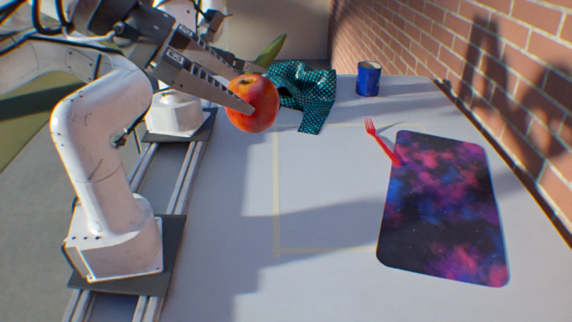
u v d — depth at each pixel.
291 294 0.528
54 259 1.639
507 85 0.843
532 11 0.690
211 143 0.898
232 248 0.608
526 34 0.729
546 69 0.672
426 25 1.345
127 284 0.495
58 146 0.390
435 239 0.609
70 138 0.380
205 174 0.788
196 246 0.611
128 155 2.472
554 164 0.668
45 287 1.482
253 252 0.600
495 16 0.854
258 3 3.739
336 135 0.923
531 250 0.567
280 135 0.925
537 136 0.729
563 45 0.605
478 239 0.601
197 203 0.707
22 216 1.903
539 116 0.716
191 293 0.528
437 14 1.231
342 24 3.096
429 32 1.325
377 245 0.604
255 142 0.898
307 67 1.138
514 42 0.785
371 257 0.585
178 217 0.621
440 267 0.555
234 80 0.410
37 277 1.527
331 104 1.073
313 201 0.709
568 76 0.602
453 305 0.492
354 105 1.073
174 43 0.399
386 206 0.688
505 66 0.842
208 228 0.649
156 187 0.750
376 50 2.102
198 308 0.505
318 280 0.549
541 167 0.717
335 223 0.656
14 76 0.424
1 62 0.399
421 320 0.477
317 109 1.023
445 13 1.164
